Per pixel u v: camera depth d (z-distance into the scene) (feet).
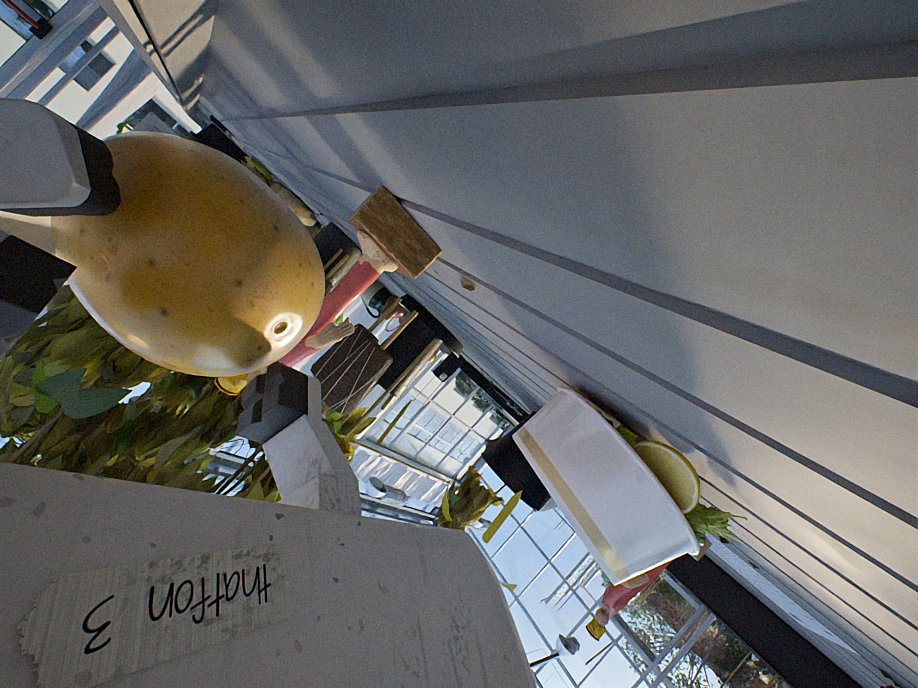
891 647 0.718
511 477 2.857
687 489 0.699
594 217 0.312
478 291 0.909
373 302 6.034
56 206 0.230
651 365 0.477
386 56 0.351
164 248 0.267
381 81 0.400
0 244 0.198
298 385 0.334
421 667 0.234
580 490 0.749
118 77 8.237
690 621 16.712
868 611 0.639
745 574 1.464
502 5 0.213
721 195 0.207
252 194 0.309
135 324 0.275
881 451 0.280
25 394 1.391
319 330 0.833
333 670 0.187
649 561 0.749
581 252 0.376
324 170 1.245
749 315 0.268
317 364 1.666
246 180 0.314
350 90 0.484
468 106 0.318
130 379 1.490
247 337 0.313
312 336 0.812
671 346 0.395
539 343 0.869
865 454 0.298
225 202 0.286
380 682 0.205
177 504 0.173
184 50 0.715
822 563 0.618
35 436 1.570
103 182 0.247
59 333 1.424
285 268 0.317
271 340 0.335
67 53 8.028
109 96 8.204
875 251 0.172
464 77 0.309
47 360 1.385
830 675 1.655
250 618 0.168
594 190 0.284
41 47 7.771
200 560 0.164
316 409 0.335
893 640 0.668
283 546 0.202
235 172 0.311
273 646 0.171
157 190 0.269
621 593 1.431
